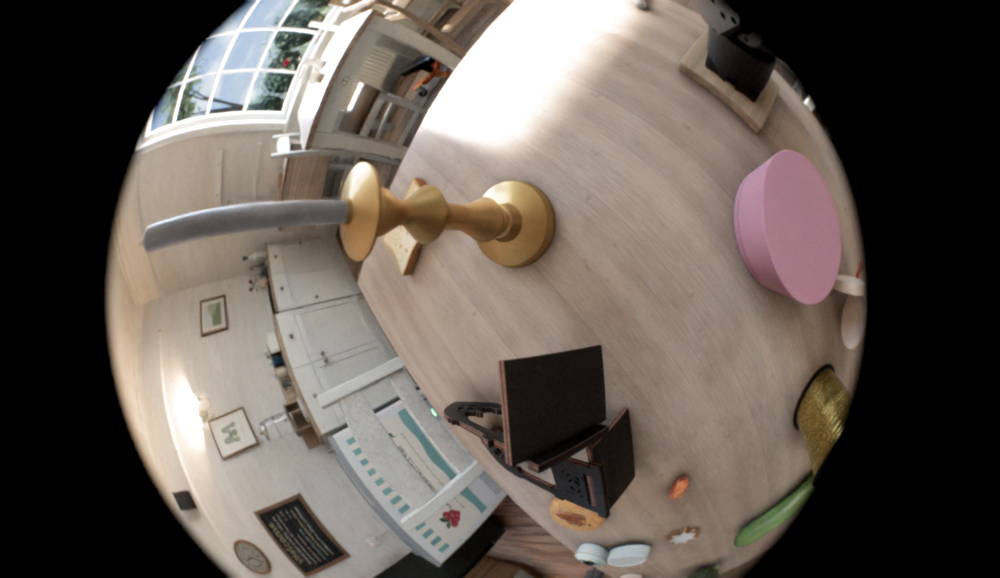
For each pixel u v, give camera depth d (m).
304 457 1.160
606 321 0.191
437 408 0.372
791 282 0.054
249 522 0.437
